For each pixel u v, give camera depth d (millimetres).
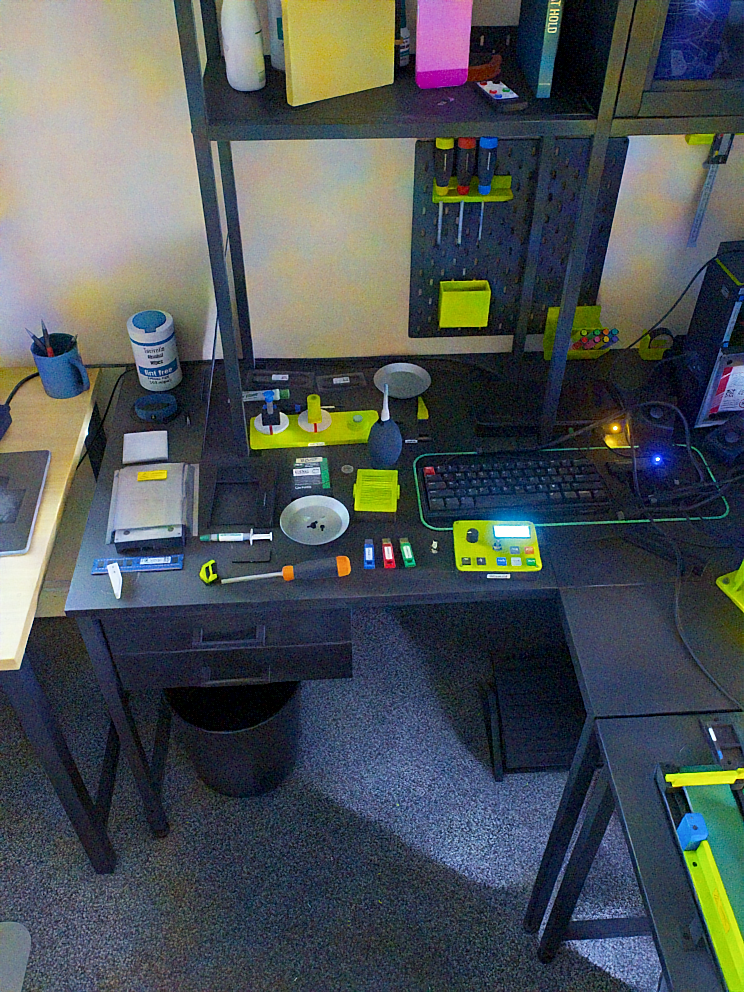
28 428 1539
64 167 1426
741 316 1467
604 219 1540
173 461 1478
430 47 1174
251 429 1528
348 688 2029
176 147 1415
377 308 1647
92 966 1590
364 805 1819
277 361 1690
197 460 1481
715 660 1189
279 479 1448
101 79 1338
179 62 1328
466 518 1367
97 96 1354
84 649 2103
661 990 1284
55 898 1677
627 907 1675
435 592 1272
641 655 1193
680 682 1162
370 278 1602
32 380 1643
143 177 1445
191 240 1527
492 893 1691
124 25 1289
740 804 984
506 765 1872
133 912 1659
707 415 1538
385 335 1690
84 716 1968
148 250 1535
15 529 1347
